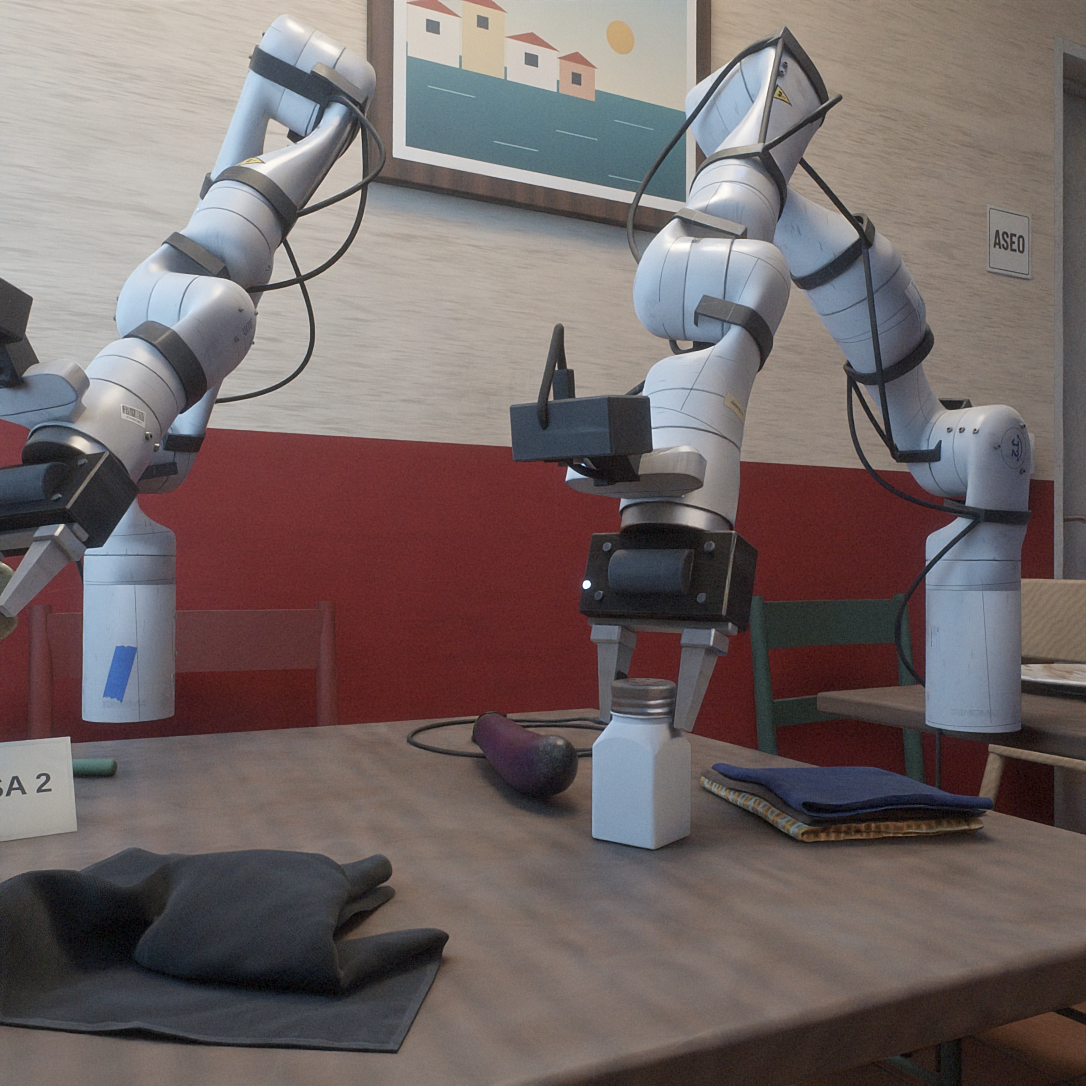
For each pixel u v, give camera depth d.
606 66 1.734
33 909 0.422
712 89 0.911
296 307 1.514
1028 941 0.473
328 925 0.413
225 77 1.469
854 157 2.028
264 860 0.467
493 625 1.658
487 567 1.654
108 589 1.082
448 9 1.601
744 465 1.896
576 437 0.565
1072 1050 1.987
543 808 0.720
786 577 1.940
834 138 2.004
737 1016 0.393
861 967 0.441
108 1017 0.381
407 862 0.590
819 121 0.909
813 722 1.968
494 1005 0.402
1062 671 1.503
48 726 1.278
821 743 1.977
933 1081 1.453
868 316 0.993
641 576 0.648
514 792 0.769
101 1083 0.340
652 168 0.925
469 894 0.534
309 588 1.520
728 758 0.907
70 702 1.370
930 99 2.128
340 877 0.472
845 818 0.638
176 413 0.786
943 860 0.600
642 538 0.671
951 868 0.585
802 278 0.995
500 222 1.669
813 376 1.975
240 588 1.474
